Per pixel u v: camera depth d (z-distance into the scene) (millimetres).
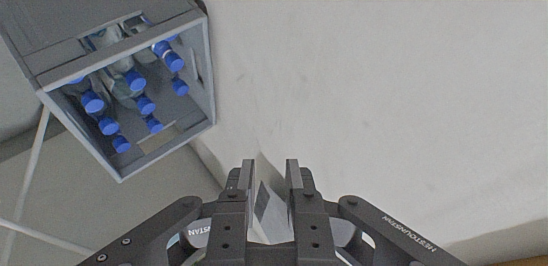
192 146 1333
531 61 209
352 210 125
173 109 834
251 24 459
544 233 267
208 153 1154
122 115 808
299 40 390
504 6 205
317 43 367
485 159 274
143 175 1282
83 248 915
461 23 231
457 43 241
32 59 441
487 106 248
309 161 543
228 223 109
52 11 486
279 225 670
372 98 344
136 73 599
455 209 333
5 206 1159
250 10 441
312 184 155
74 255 1111
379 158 388
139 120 807
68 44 460
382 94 329
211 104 743
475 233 329
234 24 498
